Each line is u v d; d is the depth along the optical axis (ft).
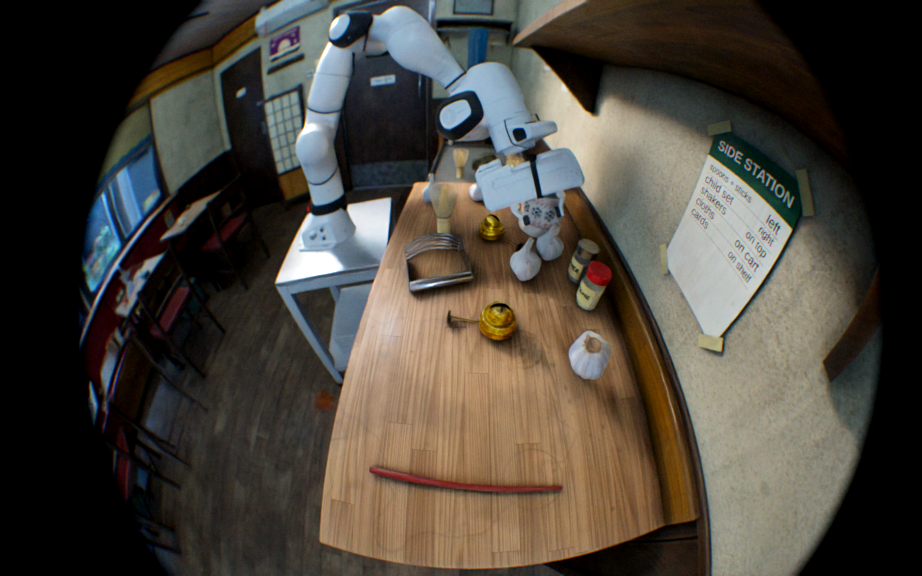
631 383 1.164
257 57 3.486
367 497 0.772
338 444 0.887
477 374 1.164
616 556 0.991
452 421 1.017
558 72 1.407
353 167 7.828
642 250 1.250
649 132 1.025
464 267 1.608
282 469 2.750
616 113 1.311
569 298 1.507
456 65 1.409
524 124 1.197
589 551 0.671
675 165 0.885
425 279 1.428
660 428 0.919
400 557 0.638
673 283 0.999
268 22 2.392
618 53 0.771
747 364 0.542
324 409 3.545
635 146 1.187
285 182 6.884
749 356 0.537
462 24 4.439
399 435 0.955
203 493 1.813
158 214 2.955
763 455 0.372
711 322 0.735
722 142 0.548
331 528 0.656
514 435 0.995
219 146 5.215
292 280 2.152
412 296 1.429
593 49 0.883
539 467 0.910
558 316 1.413
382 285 1.467
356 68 5.236
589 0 0.301
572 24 0.548
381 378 1.107
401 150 7.598
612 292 1.482
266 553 1.729
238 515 1.934
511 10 4.103
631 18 0.309
